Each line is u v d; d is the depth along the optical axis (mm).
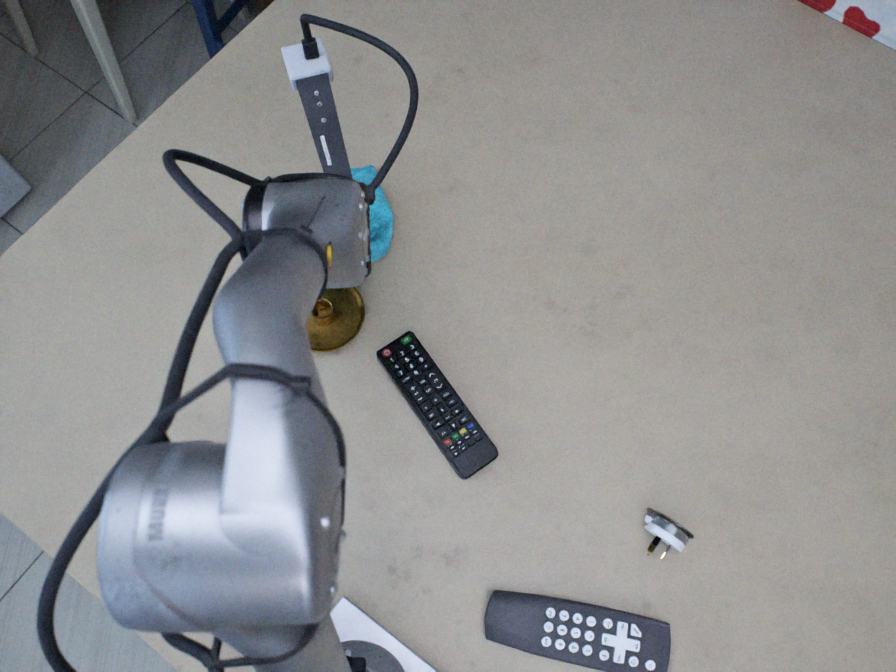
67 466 693
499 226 798
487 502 687
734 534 680
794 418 723
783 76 884
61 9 1938
